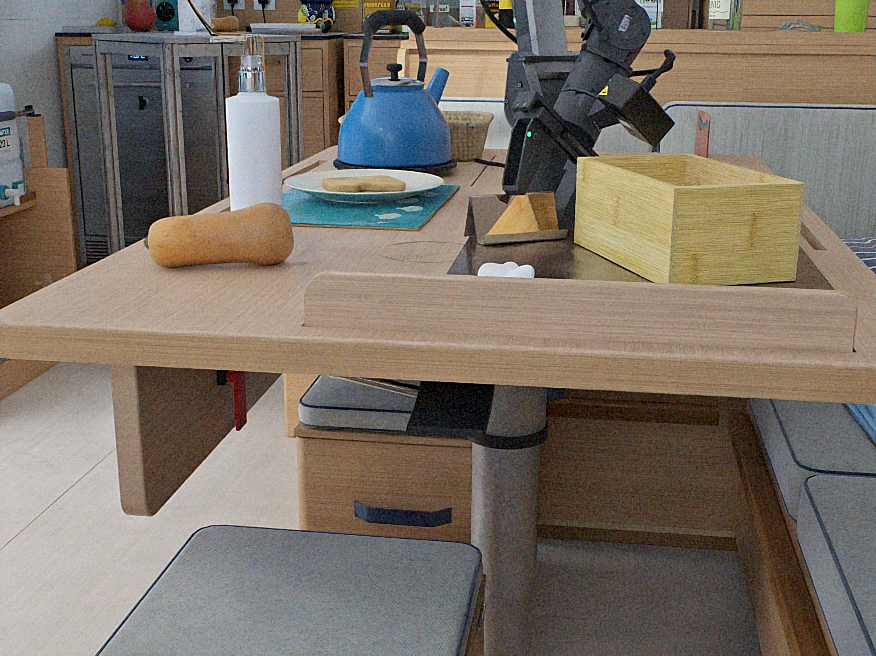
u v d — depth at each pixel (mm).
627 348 797
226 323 852
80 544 2140
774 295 791
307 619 1096
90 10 4114
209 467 2501
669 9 3830
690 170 1133
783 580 1395
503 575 1451
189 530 2200
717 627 1870
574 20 3724
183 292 943
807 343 797
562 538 2176
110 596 1953
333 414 1689
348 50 3813
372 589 1154
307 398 1717
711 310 800
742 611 1921
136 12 3794
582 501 2106
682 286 800
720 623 1883
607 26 1181
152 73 3819
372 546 1248
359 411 1683
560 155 1318
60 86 3916
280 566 1195
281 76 3762
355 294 834
